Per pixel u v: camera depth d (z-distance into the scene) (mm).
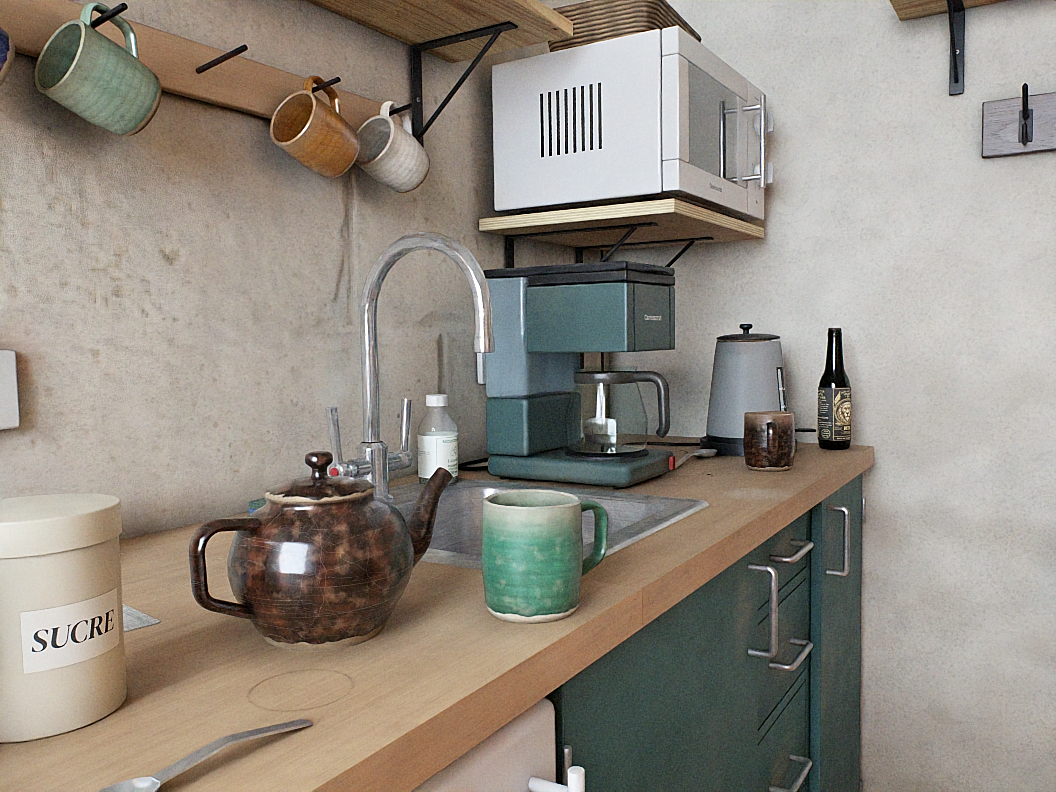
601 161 1433
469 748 544
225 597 756
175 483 1045
